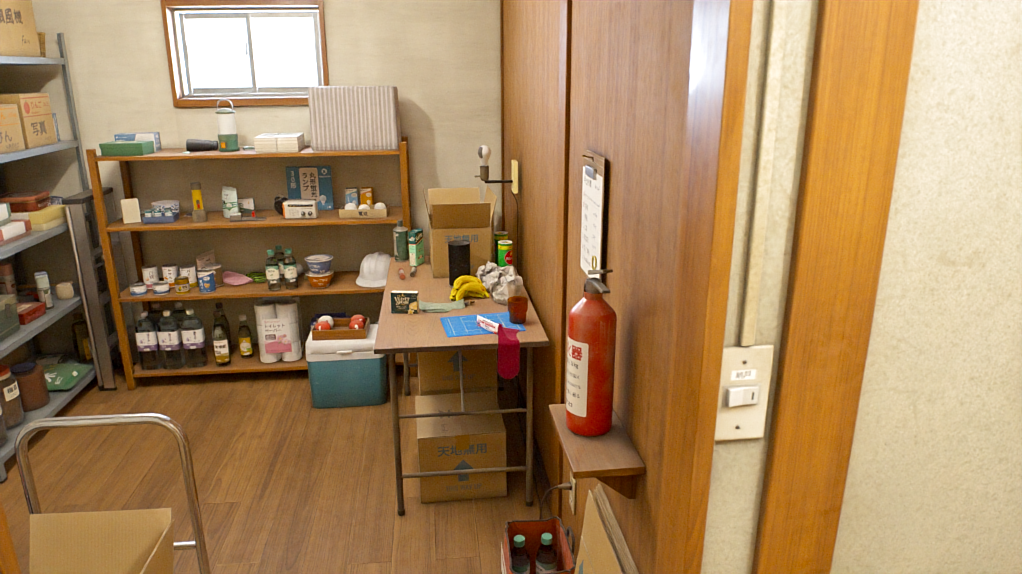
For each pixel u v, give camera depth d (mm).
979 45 796
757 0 752
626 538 1721
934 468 970
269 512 2818
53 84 3784
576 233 2183
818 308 854
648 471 1519
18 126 3261
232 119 3694
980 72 806
